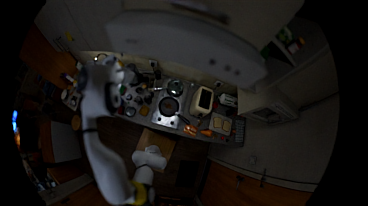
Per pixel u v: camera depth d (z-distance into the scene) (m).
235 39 0.197
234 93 0.990
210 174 1.277
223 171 1.025
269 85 0.343
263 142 0.626
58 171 0.531
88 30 0.247
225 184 0.849
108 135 1.507
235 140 0.893
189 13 0.190
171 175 1.446
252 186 0.488
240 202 0.477
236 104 0.926
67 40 0.273
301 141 0.234
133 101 0.892
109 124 1.578
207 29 0.185
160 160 0.553
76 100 0.924
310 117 0.199
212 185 1.073
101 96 0.215
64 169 0.707
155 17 0.178
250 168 0.639
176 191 1.333
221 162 1.148
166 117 0.885
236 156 0.930
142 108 0.864
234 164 0.897
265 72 0.177
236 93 0.976
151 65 0.877
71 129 1.178
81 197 0.479
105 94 0.222
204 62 0.236
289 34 0.111
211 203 0.836
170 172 1.465
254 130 0.804
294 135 0.315
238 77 0.242
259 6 0.090
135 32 0.183
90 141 0.214
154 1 0.164
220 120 0.930
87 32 0.257
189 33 0.167
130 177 1.313
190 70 0.865
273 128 0.559
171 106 0.912
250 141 0.808
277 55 0.273
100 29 0.255
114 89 0.254
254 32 0.166
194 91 1.022
